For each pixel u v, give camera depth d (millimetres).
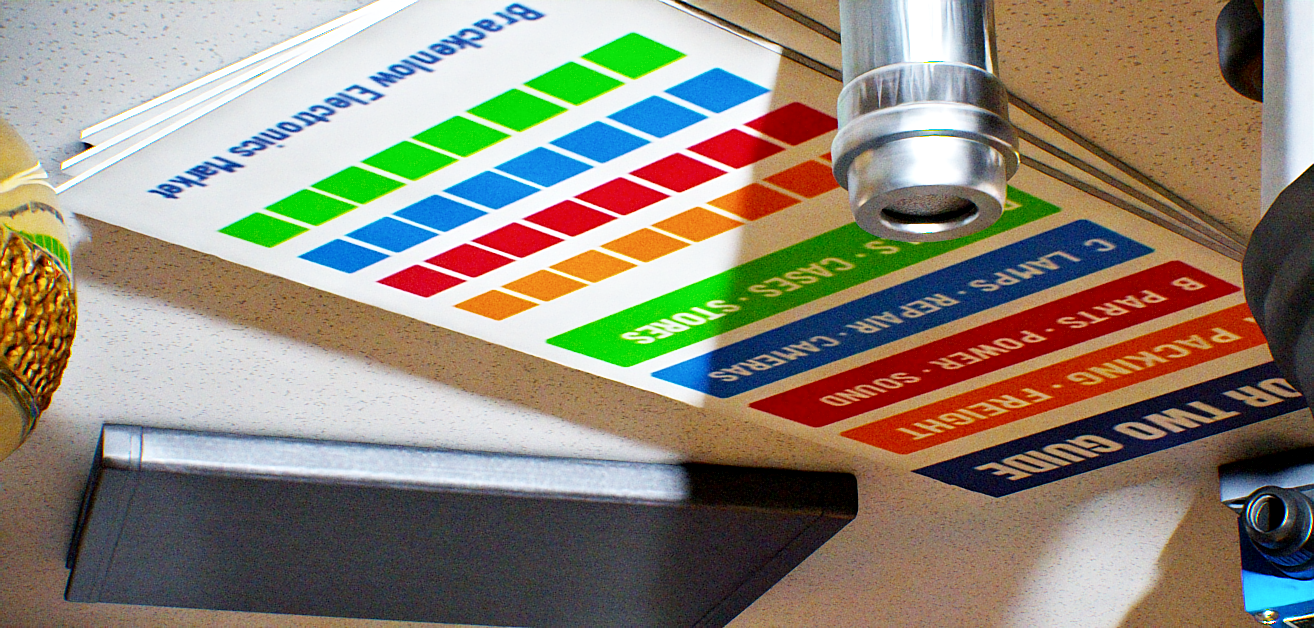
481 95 345
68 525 533
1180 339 437
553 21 327
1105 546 566
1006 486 509
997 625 626
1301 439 502
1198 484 527
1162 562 580
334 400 467
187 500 491
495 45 332
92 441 485
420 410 473
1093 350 440
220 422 476
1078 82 357
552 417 478
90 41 337
